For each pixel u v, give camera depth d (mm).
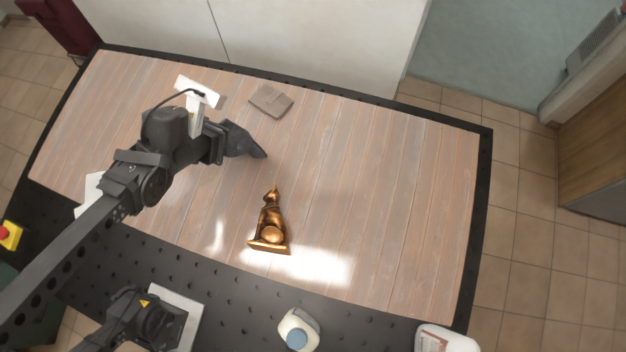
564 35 1893
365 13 707
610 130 1138
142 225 742
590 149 1265
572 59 1658
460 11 1957
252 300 676
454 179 763
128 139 833
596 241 1362
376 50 812
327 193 762
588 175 1244
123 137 836
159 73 913
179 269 703
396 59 819
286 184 773
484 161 779
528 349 1200
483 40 1859
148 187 425
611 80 1144
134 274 698
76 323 1297
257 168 790
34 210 769
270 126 831
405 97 1706
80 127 855
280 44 905
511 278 1332
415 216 734
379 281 683
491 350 1216
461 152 789
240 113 849
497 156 1564
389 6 665
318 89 870
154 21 947
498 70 1769
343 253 709
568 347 1179
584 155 1305
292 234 728
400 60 817
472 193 748
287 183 774
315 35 829
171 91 885
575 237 1380
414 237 716
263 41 913
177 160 501
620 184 1020
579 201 1274
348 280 686
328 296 675
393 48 785
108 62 944
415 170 776
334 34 804
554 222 1419
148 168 437
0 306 235
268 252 714
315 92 865
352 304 667
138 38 1065
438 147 796
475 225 720
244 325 655
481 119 1648
